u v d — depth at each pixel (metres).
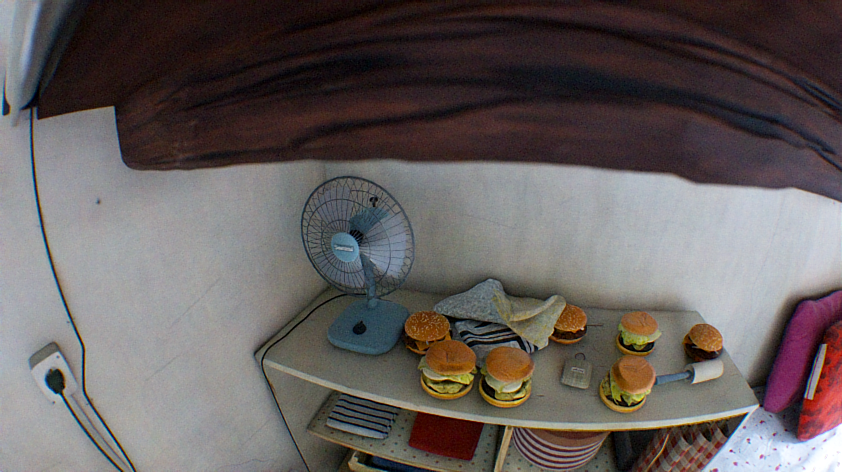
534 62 0.176
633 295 0.822
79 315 0.261
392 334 0.742
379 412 0.909
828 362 0.344
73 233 0.260
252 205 0.675
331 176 0.971
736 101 0.138
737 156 0.149
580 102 0.176
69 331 0.236
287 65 0.217
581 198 0.792
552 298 0.745
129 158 0.330
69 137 0.234
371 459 1.075
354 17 0.193
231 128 0.250
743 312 0.711
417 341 0.701
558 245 0.846
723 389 0.446
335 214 0.689
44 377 0.153
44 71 0.136
